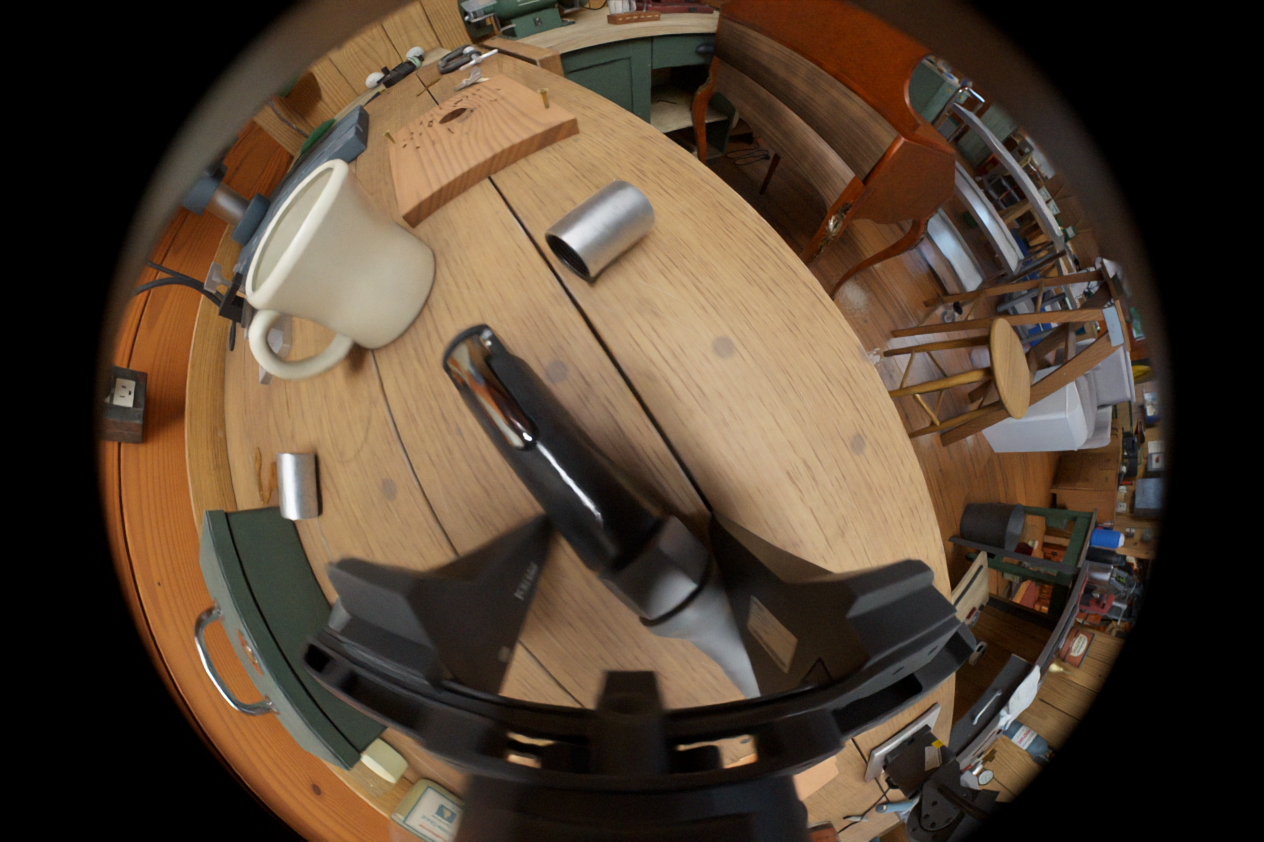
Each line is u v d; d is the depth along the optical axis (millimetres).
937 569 120
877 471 128
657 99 850
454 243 147
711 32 370
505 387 106
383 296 113
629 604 98
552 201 147
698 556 103
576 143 153
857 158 316
